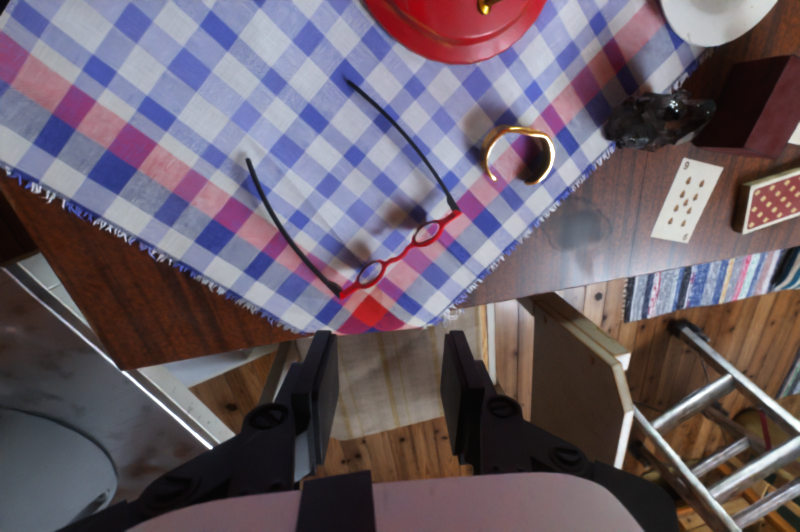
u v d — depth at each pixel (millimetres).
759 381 1925
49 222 261
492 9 249
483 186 329
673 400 1808
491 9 249
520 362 1434
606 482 91
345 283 335
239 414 1217
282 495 65
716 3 302
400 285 350
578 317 473
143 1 225
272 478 75
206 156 266
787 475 1794
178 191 271
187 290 304
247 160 268
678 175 376
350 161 292
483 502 67
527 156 327
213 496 79
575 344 438
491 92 296
